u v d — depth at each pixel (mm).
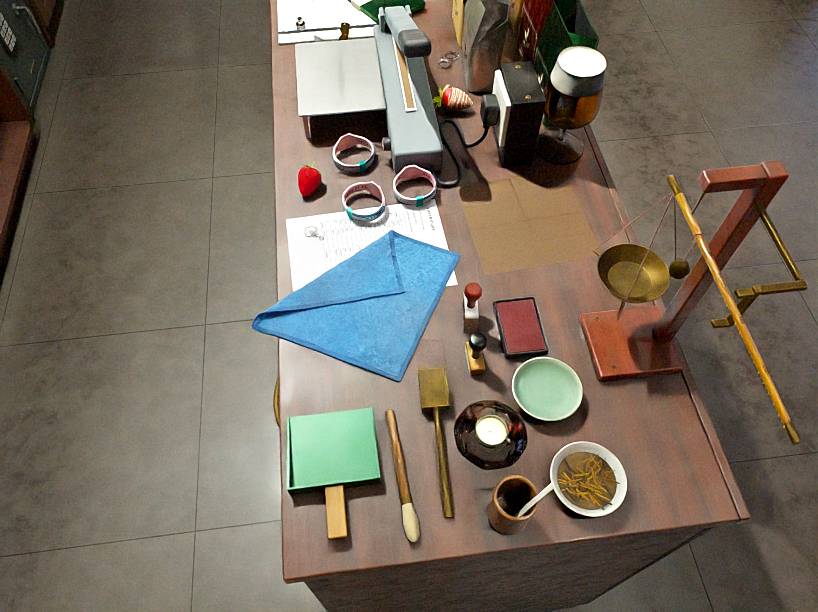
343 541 738
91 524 1588
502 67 991
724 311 1917
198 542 1564
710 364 1822
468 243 971
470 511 756
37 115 2386
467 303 857
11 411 1750
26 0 2431
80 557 1547
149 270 2004
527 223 991
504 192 1026
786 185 2189
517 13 1200
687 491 768
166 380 1799
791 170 2226
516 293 921
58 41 2624
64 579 1520
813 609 1482
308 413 823
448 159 1066
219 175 2221
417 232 981
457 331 888
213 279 1985
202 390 1782
